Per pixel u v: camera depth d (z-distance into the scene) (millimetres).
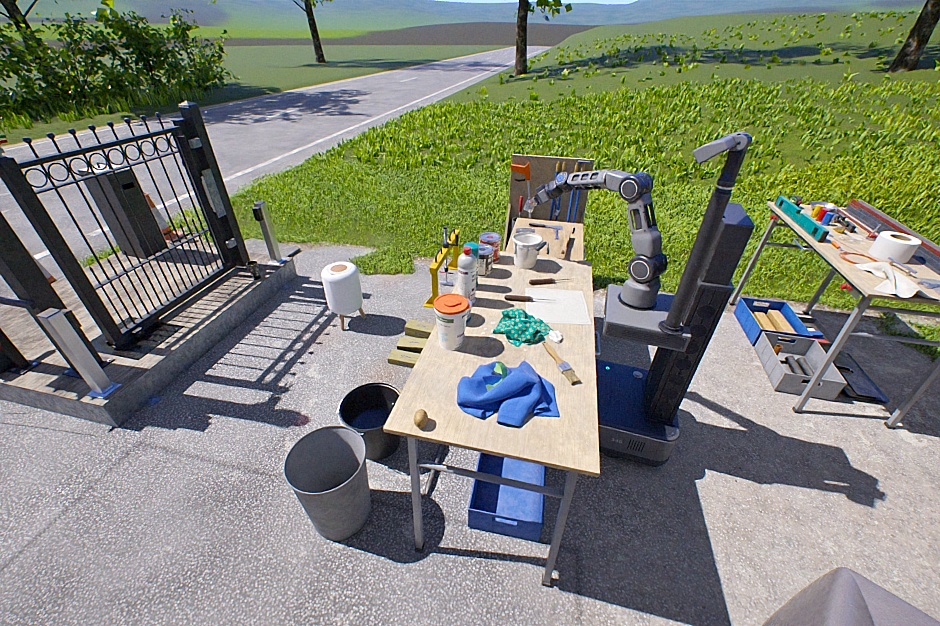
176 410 2214
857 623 837
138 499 1793
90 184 3010
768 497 1819
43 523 1703
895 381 2435
